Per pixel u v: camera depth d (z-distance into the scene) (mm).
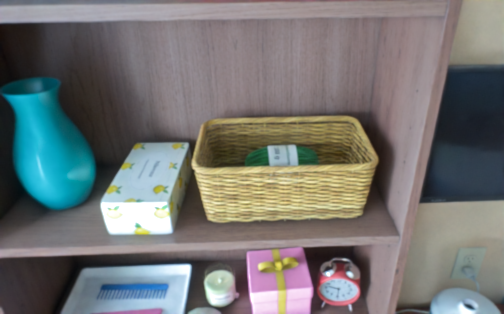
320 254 1148
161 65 853
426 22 607
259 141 903
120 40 823
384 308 861
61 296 1027
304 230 764
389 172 801
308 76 879
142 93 882
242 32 825
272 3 528
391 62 770
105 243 736
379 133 861
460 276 1250
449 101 864
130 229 749
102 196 862
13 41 815
